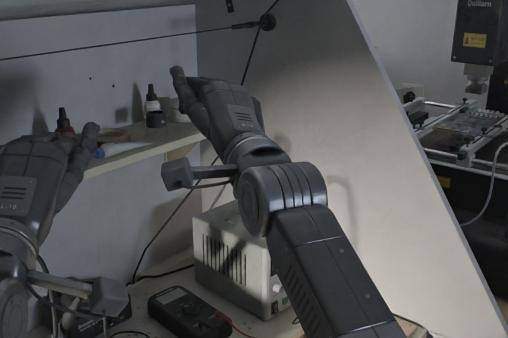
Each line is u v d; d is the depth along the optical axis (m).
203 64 1.246
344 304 0.447
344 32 1.009
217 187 1.323
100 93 1.071
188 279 1.231
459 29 1.303
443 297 1.027
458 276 0.997
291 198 0.521
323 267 0.469
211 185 0.530
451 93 1.902
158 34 1.151
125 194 1.174
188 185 0.522
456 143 1.470
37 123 0.981
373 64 0.990
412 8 1.908
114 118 1.109
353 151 1.063
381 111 1.005
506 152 1.349
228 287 1.135
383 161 1.029
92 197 1.108
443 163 1.275
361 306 0.449
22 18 0.929
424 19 1.892
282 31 1.092
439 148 1.377
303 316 0.475
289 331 1.061
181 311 1.061
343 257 0.481
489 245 1.137
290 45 1.089
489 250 1.136
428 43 1.905
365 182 1.065
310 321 0.465
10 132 0.945
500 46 1.279
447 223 0.983
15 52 0.922
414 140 0.982
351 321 0.437
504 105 1.578
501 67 1.557
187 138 1.066
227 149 0.597
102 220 1.141
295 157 1.154
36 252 0.498
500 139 1.502
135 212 1.207
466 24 1.291
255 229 0.534
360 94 1.022
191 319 1.038
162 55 1.172
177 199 1.301
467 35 1.295
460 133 1.308
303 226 0.496
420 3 1.886
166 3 1.146
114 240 1.177
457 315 1.019
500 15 1.242
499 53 1.284
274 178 0.524
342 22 1.006
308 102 1.098
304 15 1.051
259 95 1.170
